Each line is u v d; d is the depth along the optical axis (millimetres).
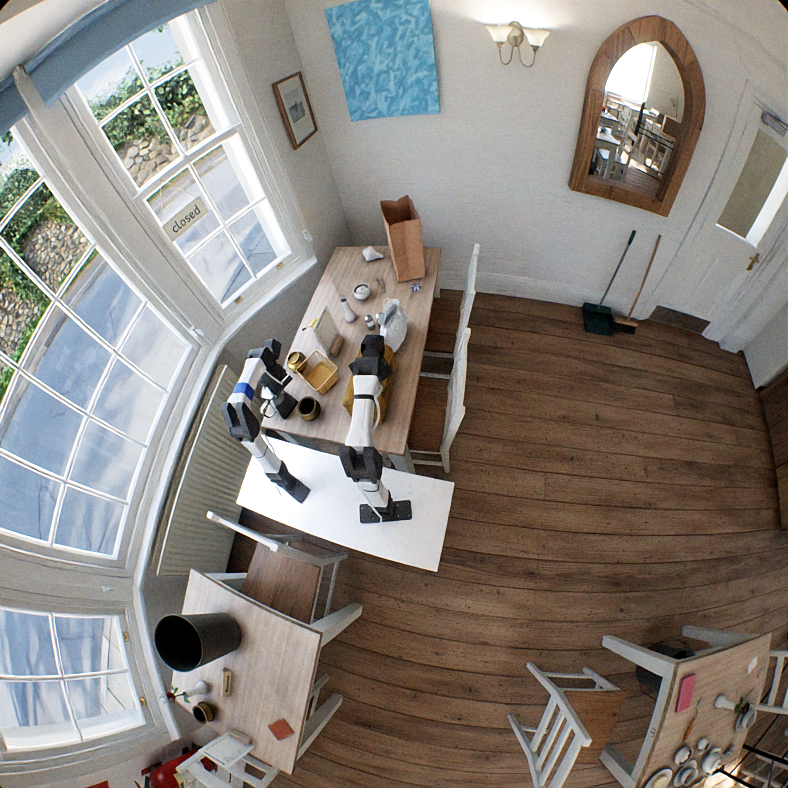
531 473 1742
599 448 1718
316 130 1377
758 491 1209
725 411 1569
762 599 830
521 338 2171
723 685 404
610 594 1315
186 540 1303
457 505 1739
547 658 1238
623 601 1271
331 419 1270
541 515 1620
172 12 349
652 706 862
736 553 1106
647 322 2054
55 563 603
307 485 1161
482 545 1611
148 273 1033
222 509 1597
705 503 1354
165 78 595
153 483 1199
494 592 1480
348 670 1382
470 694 1226
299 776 1017
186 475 1313
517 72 948
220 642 759
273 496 1160
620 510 1519
